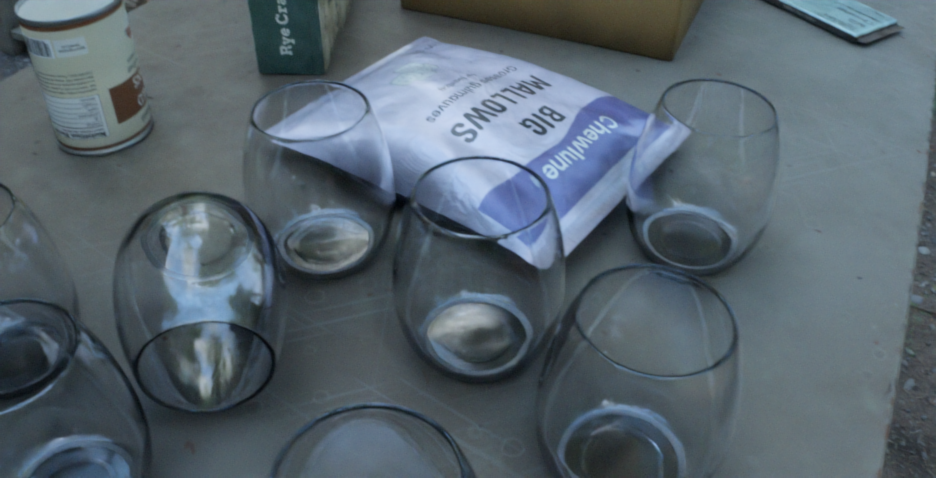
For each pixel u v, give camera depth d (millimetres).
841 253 510
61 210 551
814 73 696
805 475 384
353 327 465
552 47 729
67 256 514
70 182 577
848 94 669
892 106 654
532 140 529
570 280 494
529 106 556
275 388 431
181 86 682
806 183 569
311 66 685
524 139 528
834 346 449
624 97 661
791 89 674
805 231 528
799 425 407
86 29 541
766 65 706
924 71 704
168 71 703
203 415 417
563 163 523
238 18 784
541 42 737
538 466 392
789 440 400
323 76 690
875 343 450
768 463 390
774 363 440
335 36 727
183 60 718
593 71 694
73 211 550
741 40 744
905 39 755
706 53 722
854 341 451
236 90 674
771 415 413
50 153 606
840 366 437
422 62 612
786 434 403
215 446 402
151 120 631
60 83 560
